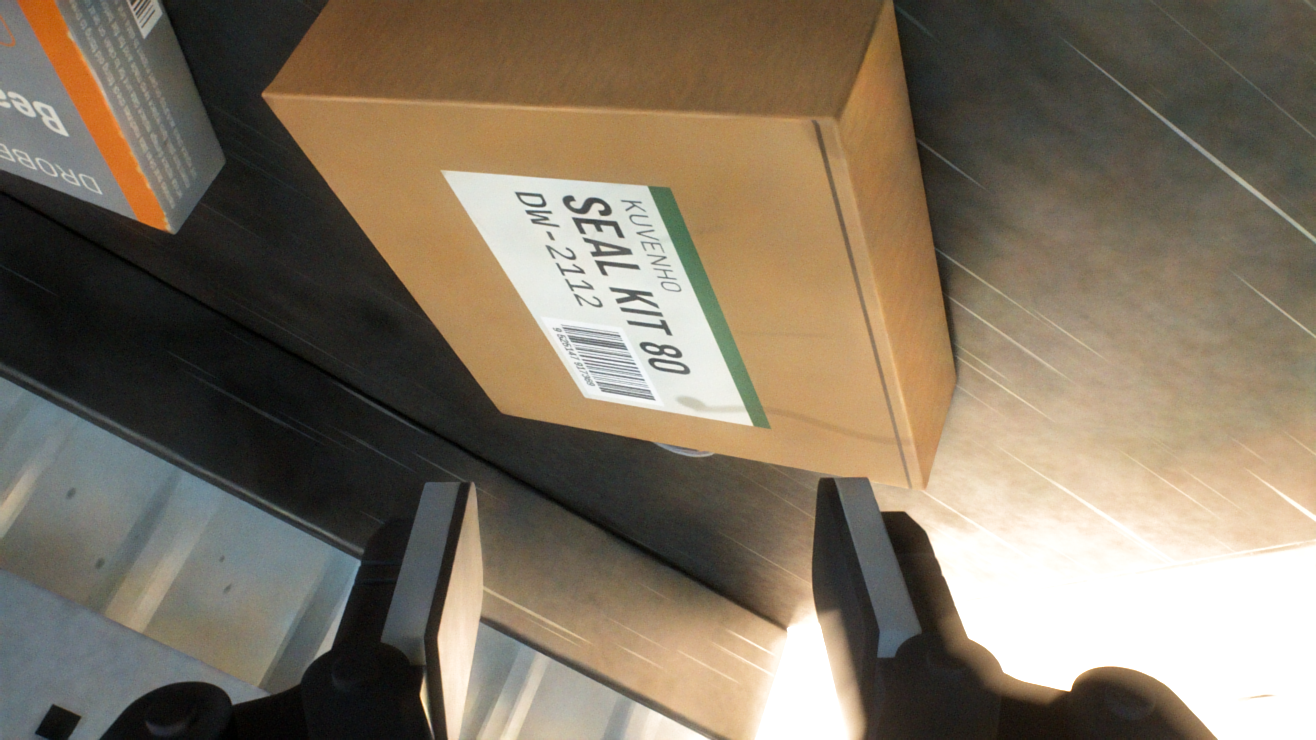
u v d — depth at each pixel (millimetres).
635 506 474
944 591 150
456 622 150
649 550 514
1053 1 200
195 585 481
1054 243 251
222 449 443
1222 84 202
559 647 482
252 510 500
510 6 238
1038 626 533
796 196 212
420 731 121
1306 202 217
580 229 247
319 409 464
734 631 521
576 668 487
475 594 169
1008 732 128
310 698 125
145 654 411
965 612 550
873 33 203
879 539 153
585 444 438
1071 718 125
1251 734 551
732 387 282
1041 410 308
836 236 217
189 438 438
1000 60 215
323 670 129
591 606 493
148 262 442
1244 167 215
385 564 156
